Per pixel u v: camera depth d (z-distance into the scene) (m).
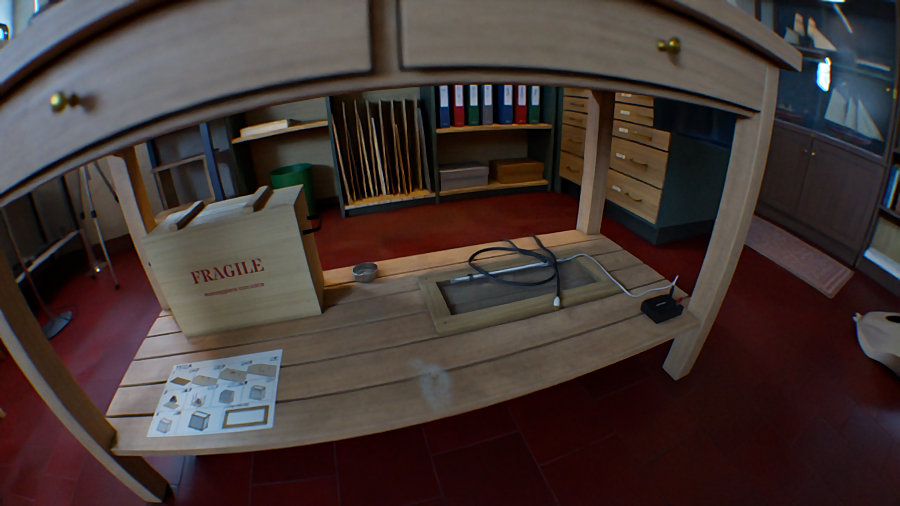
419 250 1.440
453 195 1.967
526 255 0.955
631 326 0.669
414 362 0.609
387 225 1.692
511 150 2.226
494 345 0.644
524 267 0.868
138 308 1.067
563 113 1.818
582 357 0.602
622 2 0.279
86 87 0.158
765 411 0.611
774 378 0.694
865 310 0.850
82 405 0.320
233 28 0.199
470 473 0.599
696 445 0.585
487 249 0.982
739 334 0.875
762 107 0.415
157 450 0.384
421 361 0.611
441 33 0.258
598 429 0.667
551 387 0.786
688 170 1.263
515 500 0.543
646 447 0.608
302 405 0.513
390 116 1.795
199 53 0.198
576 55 0.300
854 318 0.779
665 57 0.325
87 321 0.957
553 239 1.043
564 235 1.068
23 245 1.002
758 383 0.694
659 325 0.664
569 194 2.063
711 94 0.370
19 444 0.356
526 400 0.757
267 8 0.201
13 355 0.203
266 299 0.676
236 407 0.494
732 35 0.321
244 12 0.195
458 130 1.762
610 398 0.739
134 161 0.579
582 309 0.730
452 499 0.550
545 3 0.264
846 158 1.098
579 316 0.709
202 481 0.517
